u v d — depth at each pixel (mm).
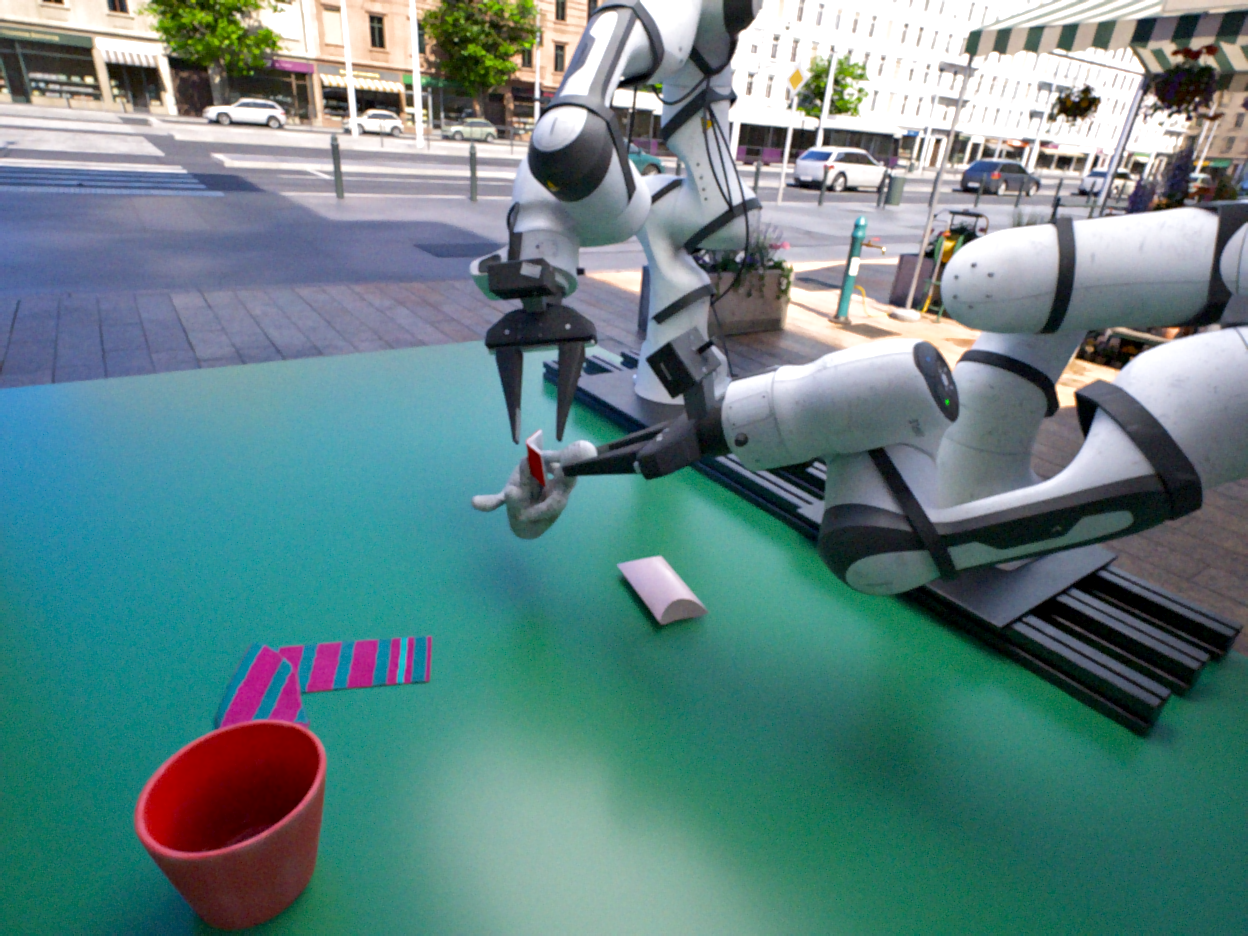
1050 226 724
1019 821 593
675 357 626
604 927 489
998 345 846
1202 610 828
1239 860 577
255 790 522
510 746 624
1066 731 691
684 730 655
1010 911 522
